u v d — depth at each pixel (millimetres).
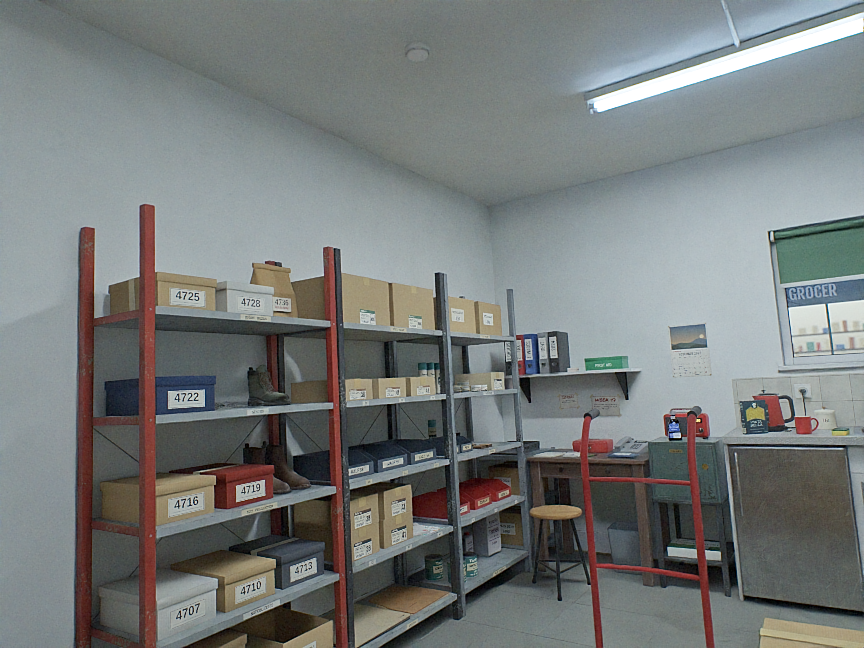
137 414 2067
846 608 3011
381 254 3739
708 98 3264
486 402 4644
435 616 3312
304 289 2917
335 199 3436
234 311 2300
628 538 3847
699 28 2595
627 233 4360
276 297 2620
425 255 4151
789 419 3505
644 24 2544
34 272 2090
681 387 4088
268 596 2290
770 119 3582
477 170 4176
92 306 2191
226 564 2298
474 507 3663
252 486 2286
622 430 4295
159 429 2410
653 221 4261
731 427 3901
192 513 2068
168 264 2520
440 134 3547
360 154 3670
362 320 2893
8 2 2112
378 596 3243
